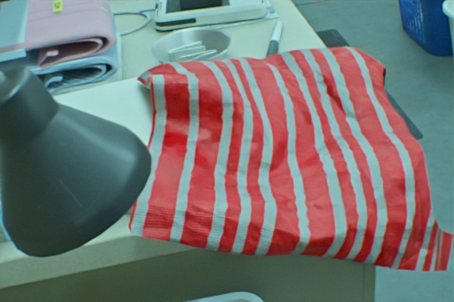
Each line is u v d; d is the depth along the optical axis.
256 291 0.802
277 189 0.695
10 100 0.387
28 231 0.411
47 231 0.406
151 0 1.225
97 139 0.421
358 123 0.790
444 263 0.773
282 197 0.686
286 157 0.739
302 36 1.021
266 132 0.725
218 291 0.789
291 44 1.002
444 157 2.178
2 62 0.897
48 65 0.870
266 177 0.713
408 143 0.742
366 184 0.693
